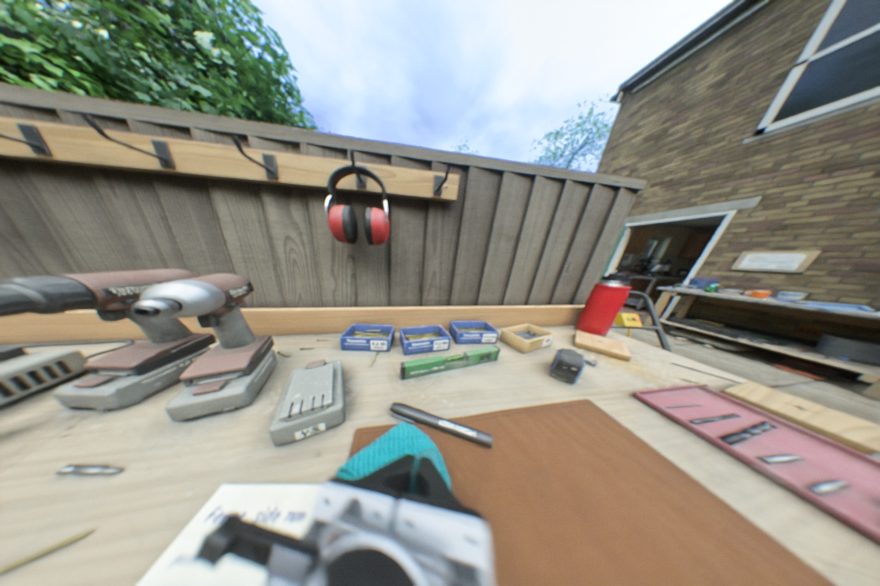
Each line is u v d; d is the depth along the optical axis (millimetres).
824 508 162
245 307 455
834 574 130
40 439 195
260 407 246
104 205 343
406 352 383
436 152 391
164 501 152
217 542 78
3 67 1673
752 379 1392
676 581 123
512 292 563
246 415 233
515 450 204
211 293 206
